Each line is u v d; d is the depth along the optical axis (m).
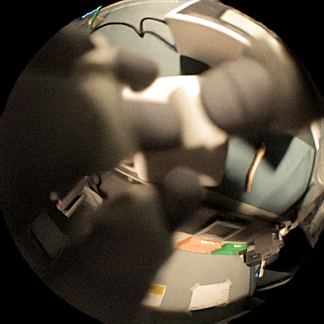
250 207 0.151
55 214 0.240
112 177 0.169
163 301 0.133
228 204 0.158
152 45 0.067
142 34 0.055
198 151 0.092
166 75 0.088
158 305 0.113
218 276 0.237
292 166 0.087
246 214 0.160
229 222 0.157
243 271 0.236
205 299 0.135
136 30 0.050
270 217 0.154
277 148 0.089
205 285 0.201
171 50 0.069
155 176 0.119
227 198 0.152
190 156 0.097
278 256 0.260
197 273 0.256
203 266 0.286
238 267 0.265
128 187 0.171
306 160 0.066
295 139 0.068
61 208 0.087
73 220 0.276
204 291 0.174
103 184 0.189
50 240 0.145
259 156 0.097
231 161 0.120
